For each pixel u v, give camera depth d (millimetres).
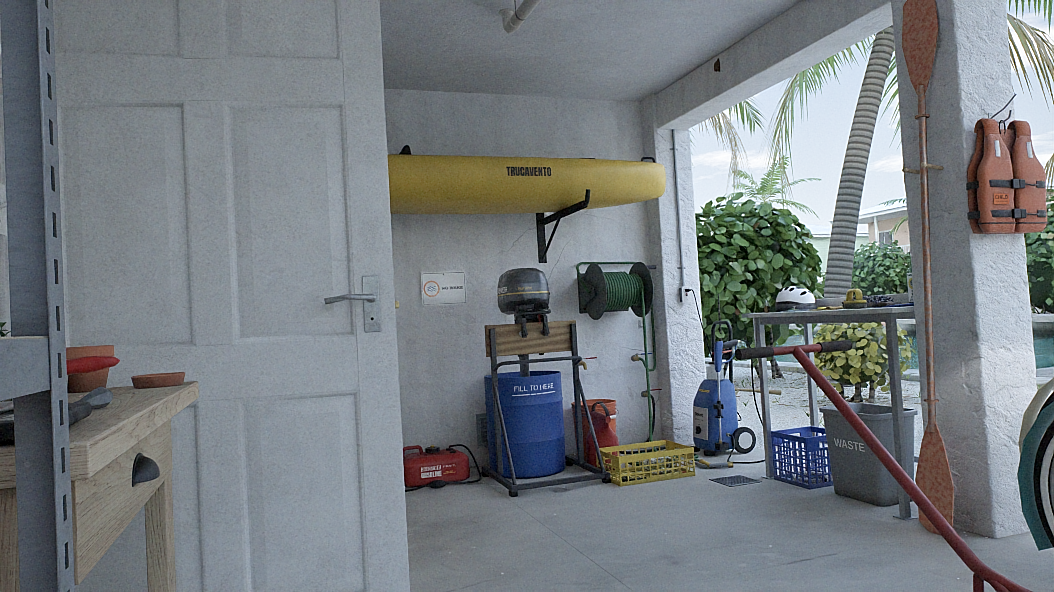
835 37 3501
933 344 2854
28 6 598
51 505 585
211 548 1797
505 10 3542
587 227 5027
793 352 2175
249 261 1851
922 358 3003
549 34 3885
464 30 3767
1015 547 2623
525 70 4424
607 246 5070
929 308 2857
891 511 3156
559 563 2736
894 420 3072
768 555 2690
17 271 586
